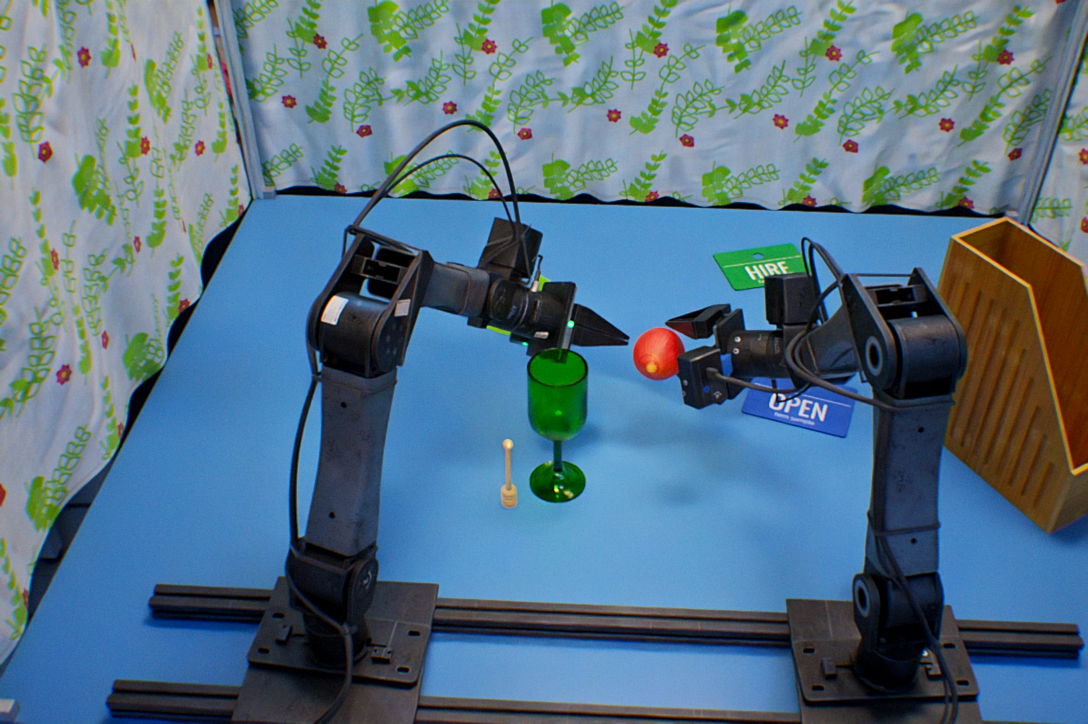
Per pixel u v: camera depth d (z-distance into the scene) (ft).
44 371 4.236
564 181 6.451
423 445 4.864
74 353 4.402
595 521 4.517
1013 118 6.052
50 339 4.225
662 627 3.983
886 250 6.132
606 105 6.134
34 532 4.317
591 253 6.081
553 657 3.992
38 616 4.109
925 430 3.352
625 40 5.888
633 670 3.951
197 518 4.510
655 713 3.702
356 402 3.408
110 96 4.712
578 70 6.051
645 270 5.955
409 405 5.073
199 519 4.505
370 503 3.566
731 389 4.521
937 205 6.454
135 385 5.140
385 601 4.039
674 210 6.447
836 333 3.682
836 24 5.817
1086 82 5.721
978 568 4.334
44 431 4.326
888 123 6.146
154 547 4.384
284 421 4.979
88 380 4.534
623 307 5.687
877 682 3.698
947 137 6.157
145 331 5.088
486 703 3.727
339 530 3.540
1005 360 4.403
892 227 6.323
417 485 4.670
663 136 6.288
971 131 6.170
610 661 3.981
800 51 5.851
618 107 6.133
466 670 3.945
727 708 3.830
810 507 4.588
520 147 6.383
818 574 4.306
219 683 3.890
